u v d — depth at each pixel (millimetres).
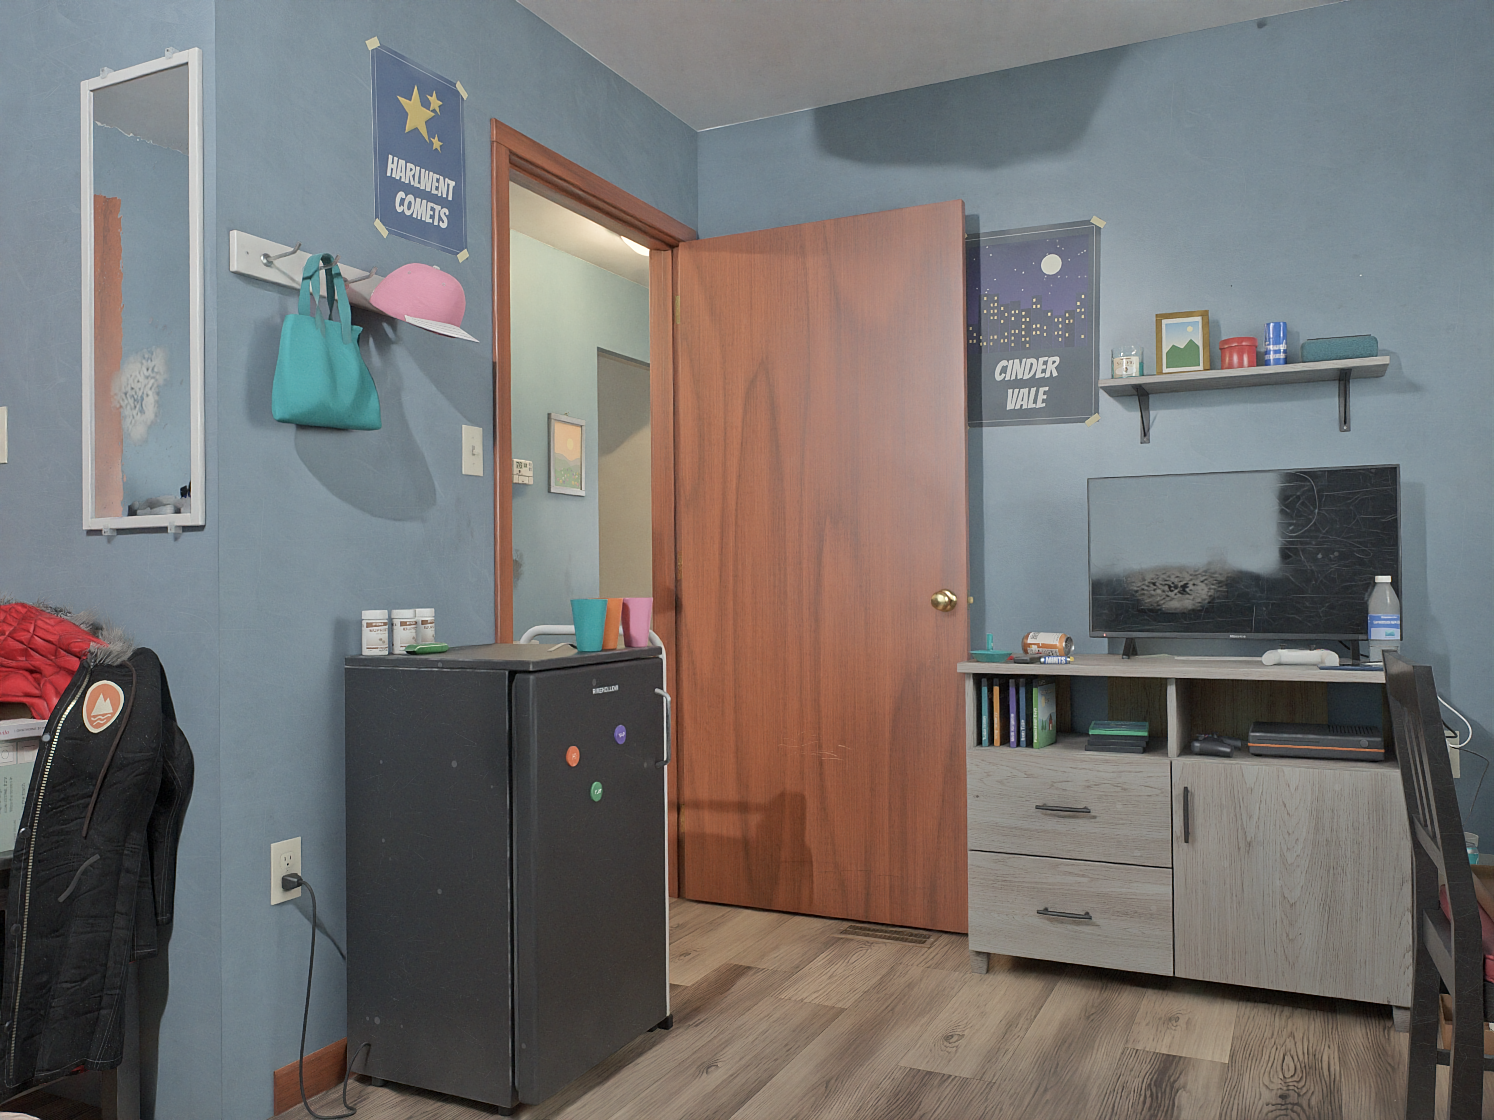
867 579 3362
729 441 3557
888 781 3332
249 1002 2145
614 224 3421
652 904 2491
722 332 3569
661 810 2531
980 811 2910
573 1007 2221
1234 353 2932
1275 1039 2500
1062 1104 2202
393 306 2317
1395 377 2909
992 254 3350
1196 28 3103
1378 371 2847
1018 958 3051
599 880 2308
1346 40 2959
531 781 2124
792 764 3462
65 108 2289
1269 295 3035
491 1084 2159
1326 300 2977
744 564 3533
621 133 3354
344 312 2274
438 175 2643
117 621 2216
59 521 2291
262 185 2198
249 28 2176
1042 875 2843
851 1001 2752
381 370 2473
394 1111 2202
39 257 2322
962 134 3391
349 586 2382
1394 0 2913
